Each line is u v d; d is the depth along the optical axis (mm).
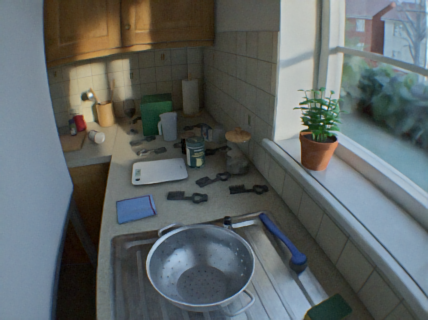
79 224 1166
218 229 583
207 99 1701
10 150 532
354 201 555
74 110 1481
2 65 464
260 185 914
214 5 1250
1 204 445
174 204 838
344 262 540
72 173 1192
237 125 1196
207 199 863
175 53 1588
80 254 1457
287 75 767
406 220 470
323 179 648
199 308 412
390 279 360
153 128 1352
